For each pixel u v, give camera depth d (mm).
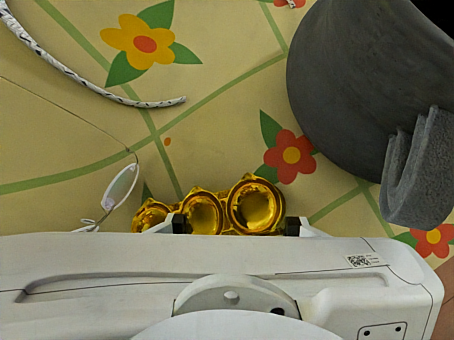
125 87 191
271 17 240
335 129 198
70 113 180
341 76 166
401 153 180
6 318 70
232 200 220
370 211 289
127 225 194
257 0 232
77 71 181
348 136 200
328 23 151
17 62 173
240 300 102
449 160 146
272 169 253
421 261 172
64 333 69
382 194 185
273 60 246
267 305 109
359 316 121
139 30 194
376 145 203
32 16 176
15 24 170
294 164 261
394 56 119
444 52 106
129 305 81
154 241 118
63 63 179
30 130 173
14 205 171
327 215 273
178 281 107
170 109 207
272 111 250
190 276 112
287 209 259
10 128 171
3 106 170
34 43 172
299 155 262
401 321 133
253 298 105
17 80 172
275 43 245
